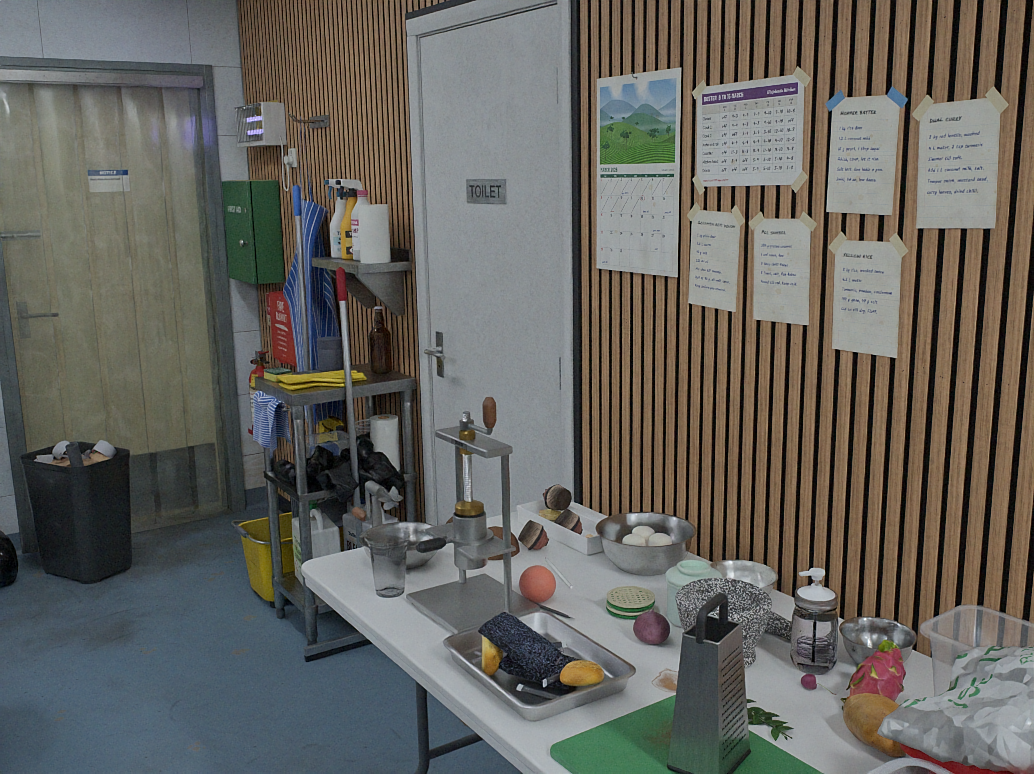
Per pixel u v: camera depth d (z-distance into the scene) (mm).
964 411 1755
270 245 4393
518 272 2884
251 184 4304
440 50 3089
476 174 3006
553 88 2633
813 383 2029
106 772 2774
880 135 1823
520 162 2804
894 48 1779
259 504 4960
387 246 3367
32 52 4108
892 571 1926
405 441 3532
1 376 4228
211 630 3628
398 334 3576
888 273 1846
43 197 4322
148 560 4300
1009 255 1663
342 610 2086
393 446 3552
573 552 2309
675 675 1742
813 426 2043
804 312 2023
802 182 1984
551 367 2806
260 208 4342
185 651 3471
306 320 3813
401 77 3313
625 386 2536
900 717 1179
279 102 4238
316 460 3398
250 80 4494
